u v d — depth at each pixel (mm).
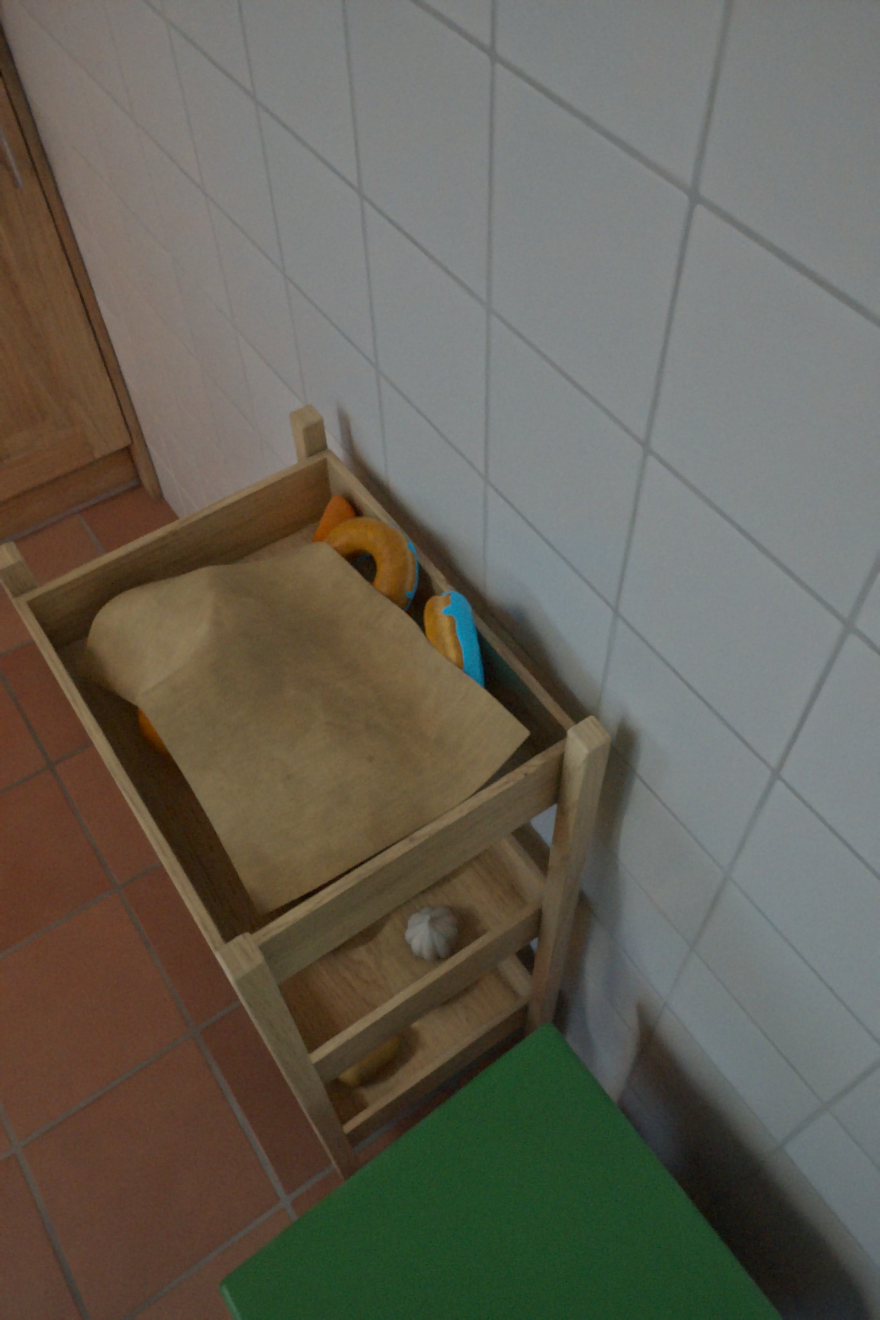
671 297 514
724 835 741
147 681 839
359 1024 974
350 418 965
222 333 1175
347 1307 857
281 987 1071
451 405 776
